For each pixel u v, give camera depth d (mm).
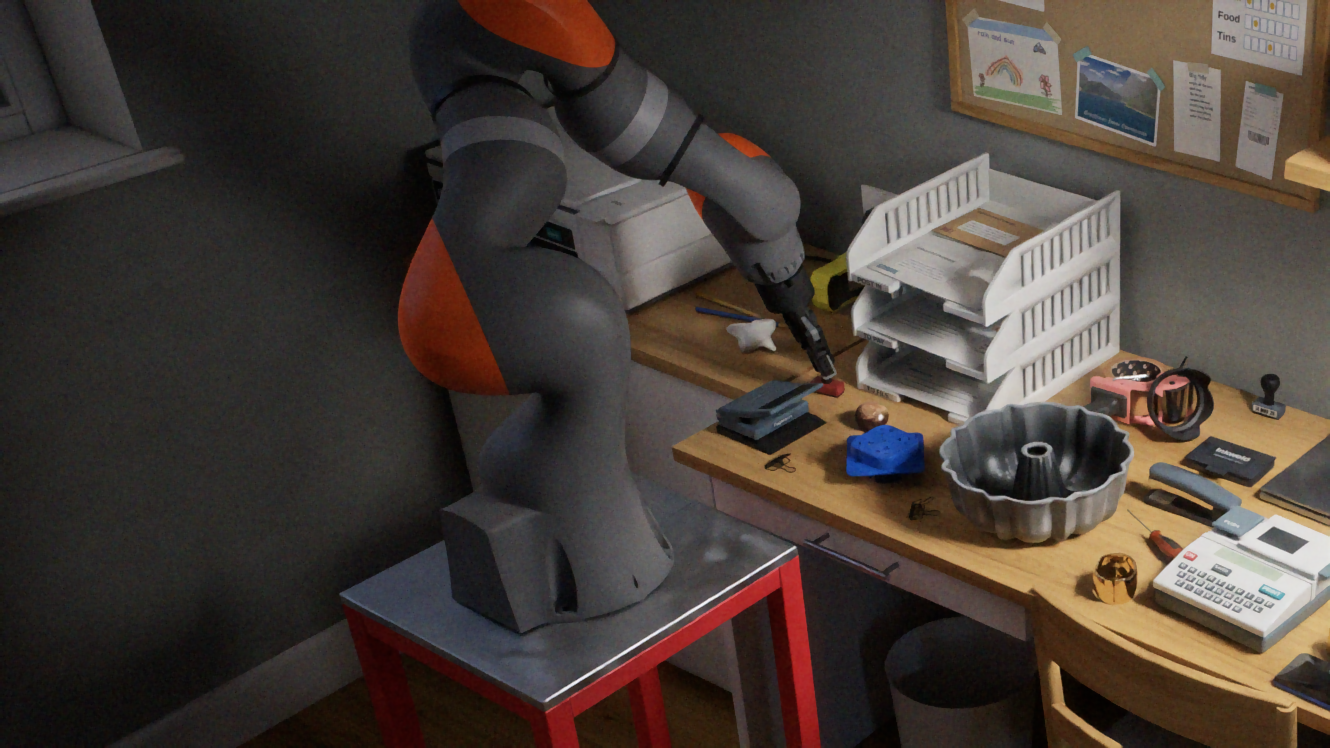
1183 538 2470
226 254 2880
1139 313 2886
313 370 3072
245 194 2873
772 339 2906
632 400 2974
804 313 2654
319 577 3220
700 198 2523
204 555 3024
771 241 2568
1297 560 2312
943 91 2887
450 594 2321
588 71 2306
